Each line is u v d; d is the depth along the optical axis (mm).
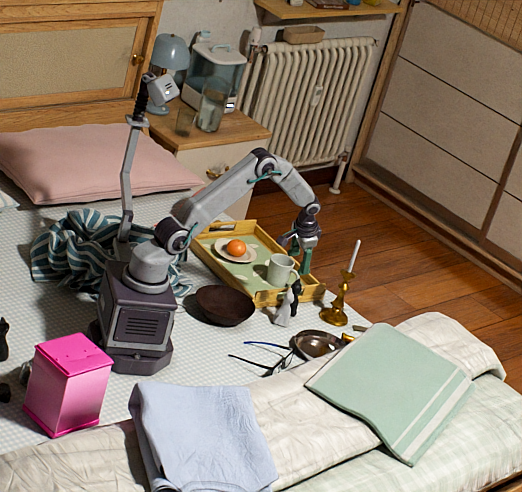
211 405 3149
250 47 5267
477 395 3722
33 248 3833
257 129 5082
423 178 6015
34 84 4473
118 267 3512
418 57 5928
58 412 3137
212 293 3908
